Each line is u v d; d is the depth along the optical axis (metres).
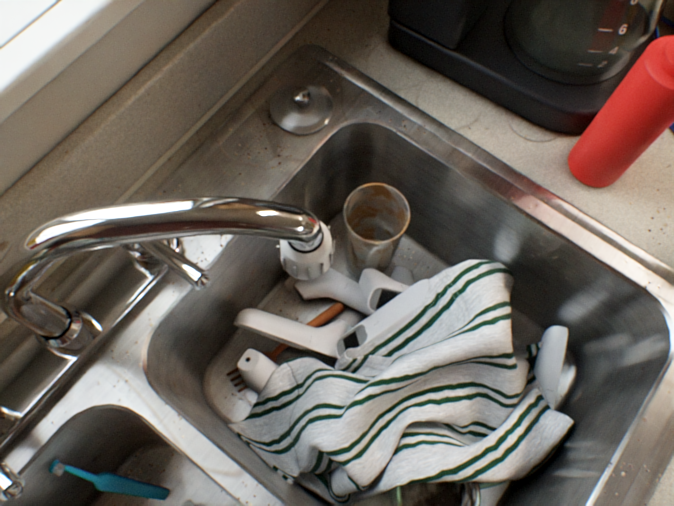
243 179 0.588
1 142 0.442
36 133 0.466
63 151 0.485
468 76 0.611
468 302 0.586
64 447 0.521
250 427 0.668
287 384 0.657
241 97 0.627
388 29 0.636
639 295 0.559
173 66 0.523
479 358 0.568
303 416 0.602
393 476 0.567
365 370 0.641
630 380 0.569
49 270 0.549
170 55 0.523
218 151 0.599
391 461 0.580
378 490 0.586
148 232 0.324
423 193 0.667
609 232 0.569
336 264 0.750
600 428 0.557
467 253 0.704
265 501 0.478
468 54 0.598
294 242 0.361
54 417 0.500
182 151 0.601
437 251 0.747
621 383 0.583
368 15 0.671
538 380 0.662
